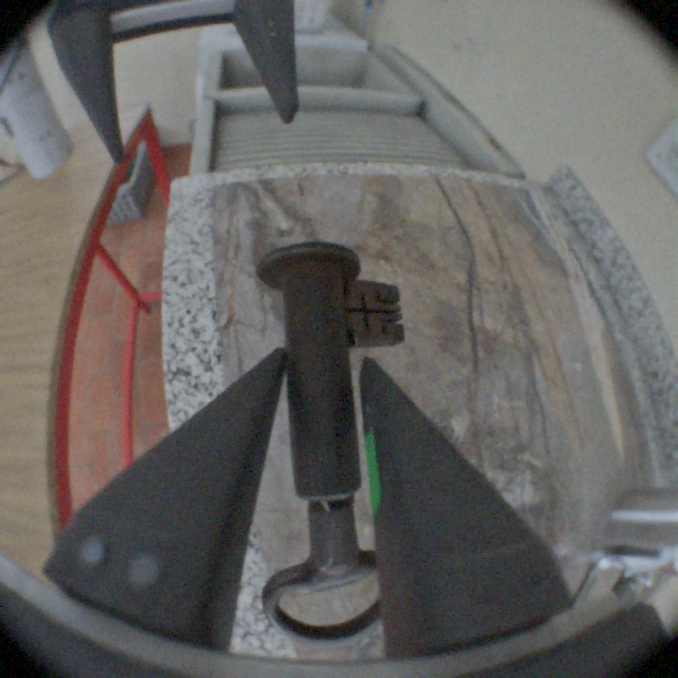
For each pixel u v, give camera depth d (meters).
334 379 0.089
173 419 0.177
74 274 0.257
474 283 0.256
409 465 0.054
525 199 0.336
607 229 0.298
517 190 0.341
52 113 0.236
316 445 0.083
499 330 0.242
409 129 0.520
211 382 0.191
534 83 0.327
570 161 0.333
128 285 0.898
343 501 0.087
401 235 0.261
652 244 0.246
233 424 0.058
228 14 0.089
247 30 0.083
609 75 0.201
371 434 0.074
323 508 0.084
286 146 0.412
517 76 0.350
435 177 0.309
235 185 0.254
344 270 0.102
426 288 0.244
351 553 0.082
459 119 0.470
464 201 0.301
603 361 0.258
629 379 0.259
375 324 0.104
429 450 0.058
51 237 0.260
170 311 0.203
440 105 0.504
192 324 0.203
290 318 0.094
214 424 0.057
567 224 0.347
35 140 0.236
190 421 0.056
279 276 0.102
